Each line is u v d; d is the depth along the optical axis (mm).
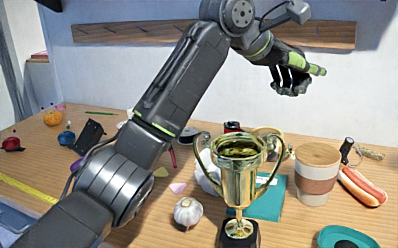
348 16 729
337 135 865
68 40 1184
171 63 418
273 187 662
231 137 482
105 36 1068
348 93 805
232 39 467
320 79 825
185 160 814
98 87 1211
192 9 907
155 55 1031
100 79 1189
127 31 1018
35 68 2362
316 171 558
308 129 898
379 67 743
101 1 1039
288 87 571
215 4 414
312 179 569
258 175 708
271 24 428
